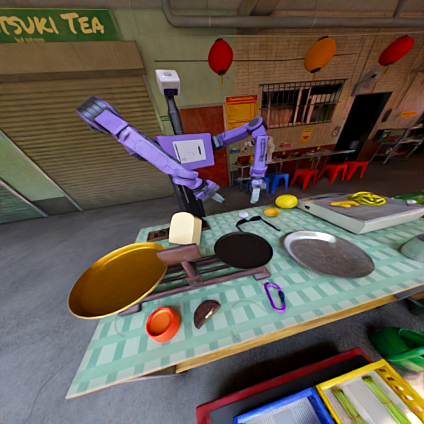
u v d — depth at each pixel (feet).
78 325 2.915
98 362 0.875
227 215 2.509
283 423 1.425
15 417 1.918
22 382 2.226
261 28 6.424
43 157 7.594
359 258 1.309
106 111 1.181
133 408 1.875
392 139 12.146
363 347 2.155
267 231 1.933
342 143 15.665
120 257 1.243
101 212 9.125
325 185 9.019
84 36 5.412
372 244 1.505
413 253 1.266
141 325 1.039
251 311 1.042
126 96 6.808
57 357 2.467
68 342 2.657
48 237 6.724
